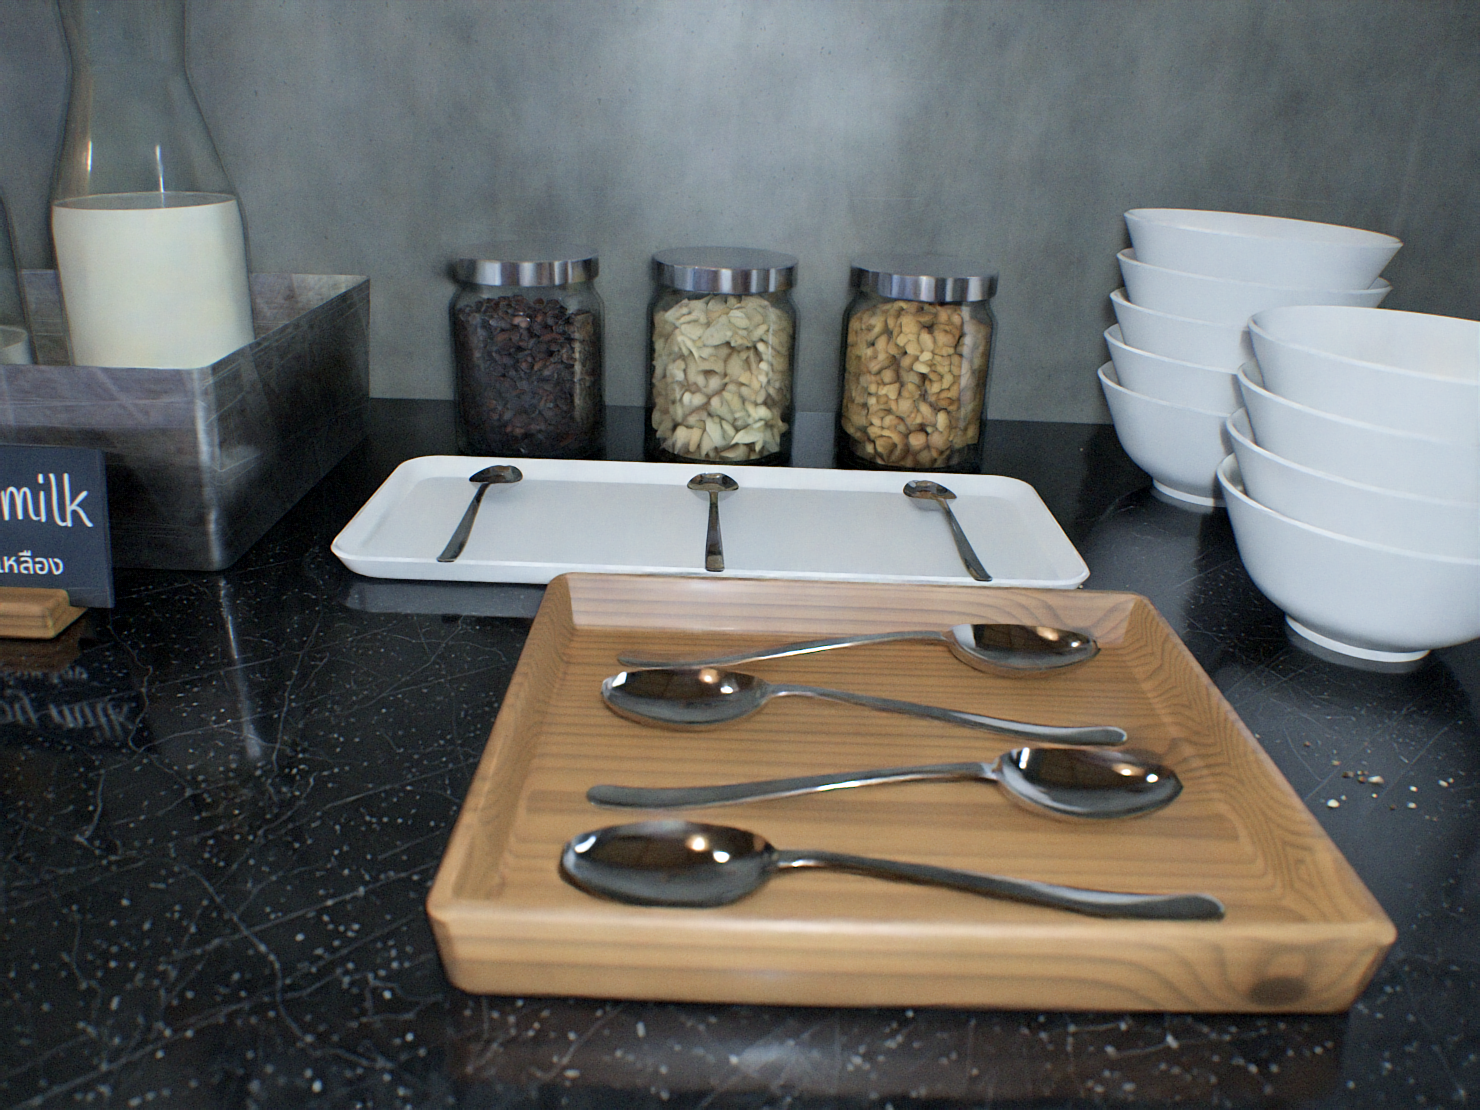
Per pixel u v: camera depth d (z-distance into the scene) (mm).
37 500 455
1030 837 346
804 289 780
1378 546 425
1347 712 438
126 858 332
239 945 301
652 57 721
